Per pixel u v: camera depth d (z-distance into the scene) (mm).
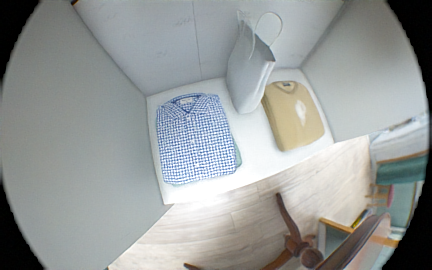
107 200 170
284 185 825
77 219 83
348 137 374
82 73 153
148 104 521
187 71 466
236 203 800
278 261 487
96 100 204
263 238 714
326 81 436
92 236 92
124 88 341
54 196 59
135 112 400
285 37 362
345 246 124
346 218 668
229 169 378
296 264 589
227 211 785
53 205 51
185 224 755
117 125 280
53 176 70
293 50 440
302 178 833
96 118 200
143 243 685
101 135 209
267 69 255
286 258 467
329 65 380
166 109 427
